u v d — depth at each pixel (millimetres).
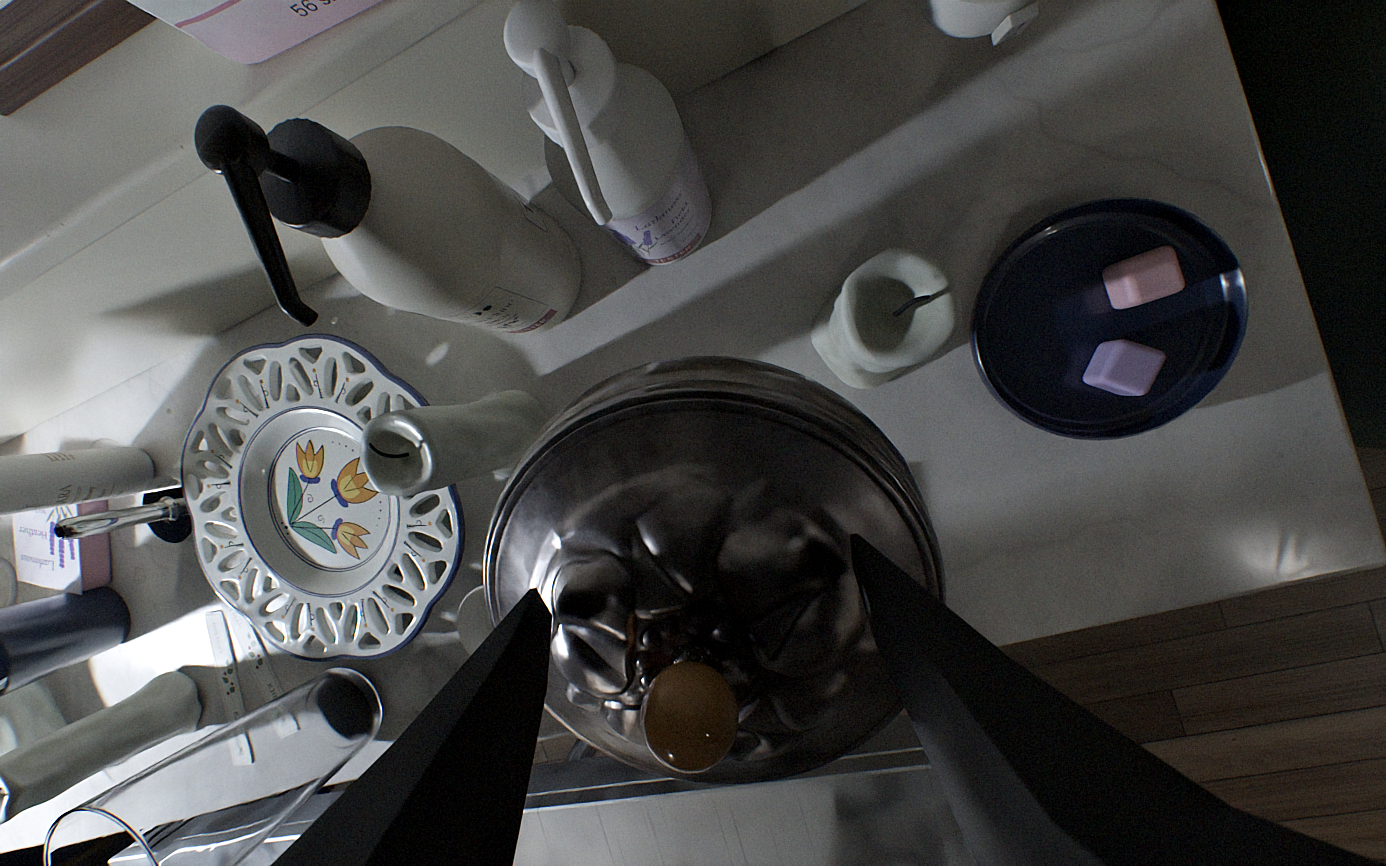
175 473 428
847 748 134
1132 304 253
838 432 110
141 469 422
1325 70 561
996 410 293
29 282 259
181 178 227
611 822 354
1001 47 274
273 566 389
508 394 346
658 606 106
